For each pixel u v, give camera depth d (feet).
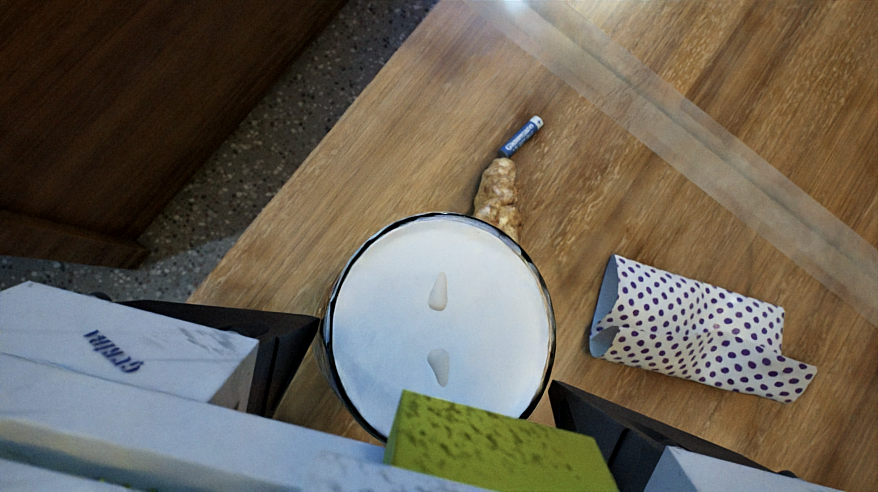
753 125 1.307
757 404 1.214
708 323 1.207
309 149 3.984
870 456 1.242
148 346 0.239
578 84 1.244
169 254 3.735
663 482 0.283
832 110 1.349
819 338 1.260
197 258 3.761
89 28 2.146
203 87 3.168
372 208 1.132
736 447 1.193
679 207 1.246
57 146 2.428
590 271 1.192
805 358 1.248
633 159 1.244
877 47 1.396
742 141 1.296
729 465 0.288
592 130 1.237
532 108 1.220
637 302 1.118
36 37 1.961
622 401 1.165
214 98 3.363
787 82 1.338
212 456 0.181
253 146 3.922
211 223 3.806
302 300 1.086
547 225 1.189
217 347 0.255
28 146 2.276
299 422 1.055
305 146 3.982
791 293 1.264
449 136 1.180
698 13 1.323
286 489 0.180
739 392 1.211
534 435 0.198
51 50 2.056
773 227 1.277
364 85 4.114
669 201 1.244
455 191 1.166
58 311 0.246
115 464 0.178
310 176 1.120
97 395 0.194
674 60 1.295
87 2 2.055
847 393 1.253
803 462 1.213
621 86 1.261
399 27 4.220
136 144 2.955
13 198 2.401
